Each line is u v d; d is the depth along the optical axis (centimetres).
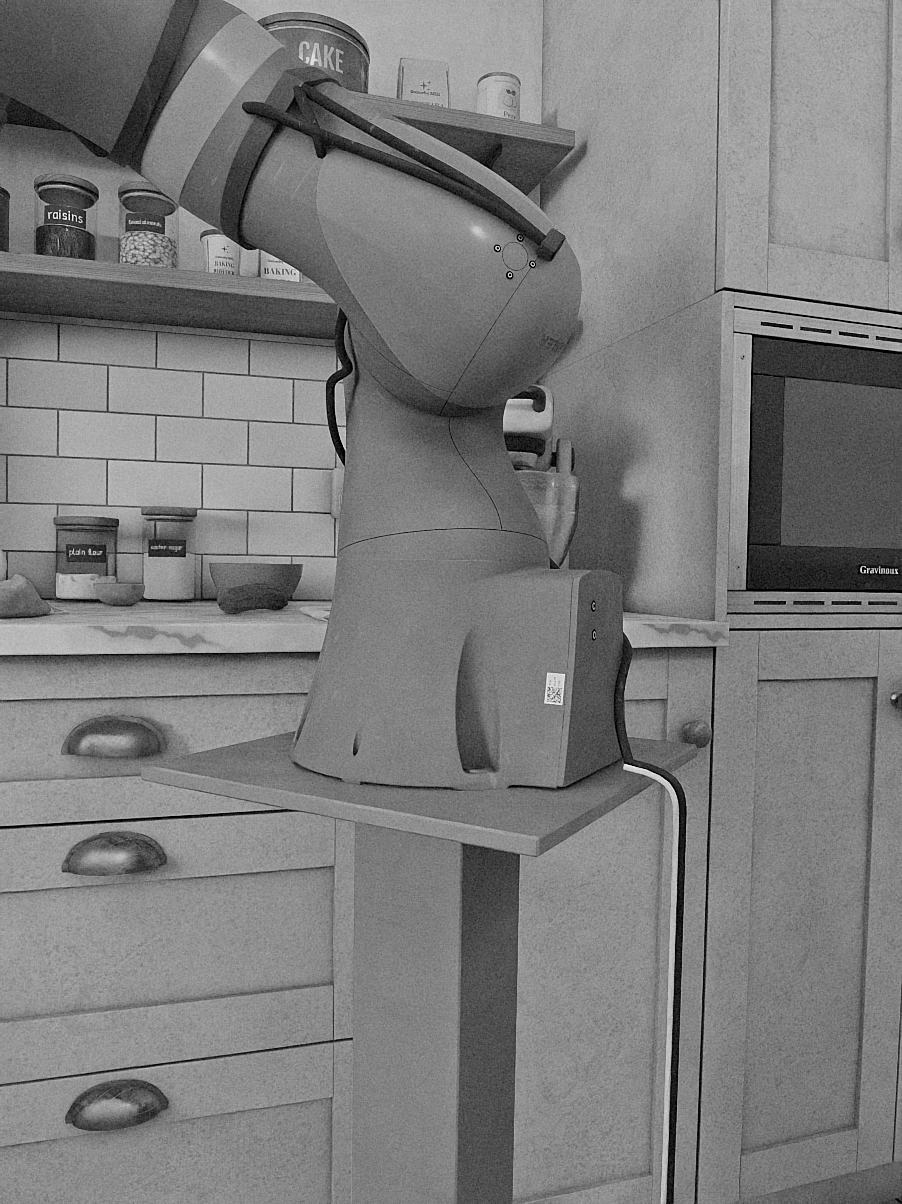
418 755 61.6
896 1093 126.9
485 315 60.2
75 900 93.1
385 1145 70.7
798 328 116.9
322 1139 102.1
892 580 123.1
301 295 134.5
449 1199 67.8
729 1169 118.4
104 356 146.1
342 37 136.2
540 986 109.7
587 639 63.6
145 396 148.3
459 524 64.5
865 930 124.2
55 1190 93.5
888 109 120.4
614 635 68.3
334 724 65.0
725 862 116.2
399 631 64.0
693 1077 116.0
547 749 61.7
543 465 139.2
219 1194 98.8
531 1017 109.5
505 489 69.2
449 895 67.1
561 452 139.9
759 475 115.9
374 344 65.6
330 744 64.6
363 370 70.4
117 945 94.5
